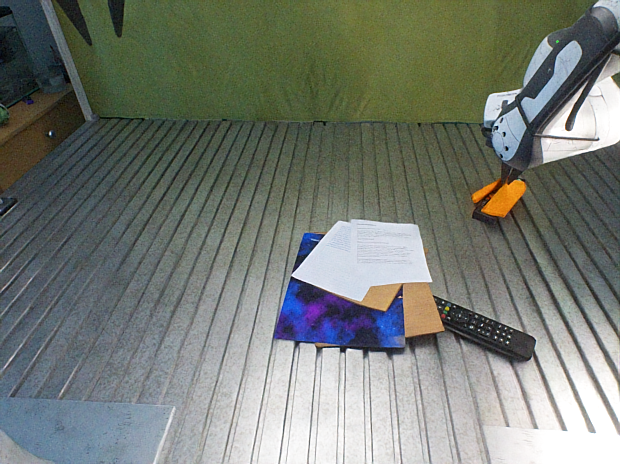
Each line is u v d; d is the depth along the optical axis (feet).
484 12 3.796
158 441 1.876
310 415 1.985
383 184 3.533
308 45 4.061
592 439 1.853
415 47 3.988
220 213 3.253
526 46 3.943
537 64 2.105
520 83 4.148
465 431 1.916
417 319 2.304
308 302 2.512
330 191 3.536
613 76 4.048
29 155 5.266
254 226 3.118
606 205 3.286
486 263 2.766
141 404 2.015
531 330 2.344
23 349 2.347
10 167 4.979
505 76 4.127
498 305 2.487
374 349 2.263
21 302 2.575
